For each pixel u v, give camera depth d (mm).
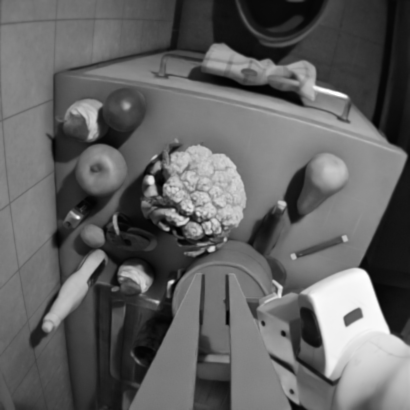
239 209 542
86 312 931
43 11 506
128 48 882
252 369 143
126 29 831
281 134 558
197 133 598
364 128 605
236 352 153
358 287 265
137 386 1054
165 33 1123
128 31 846
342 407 231
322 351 252
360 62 1124
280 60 1217
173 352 156
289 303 345
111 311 899
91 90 606
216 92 621
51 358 955
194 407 1030
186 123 594
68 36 605
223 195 517
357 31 1065
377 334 250
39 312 821
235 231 679
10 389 757
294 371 312
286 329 312
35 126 607
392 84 1020
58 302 672
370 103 1193
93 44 704
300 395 279
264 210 639
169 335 165
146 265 767
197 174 510
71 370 1116
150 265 776
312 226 627
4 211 592
